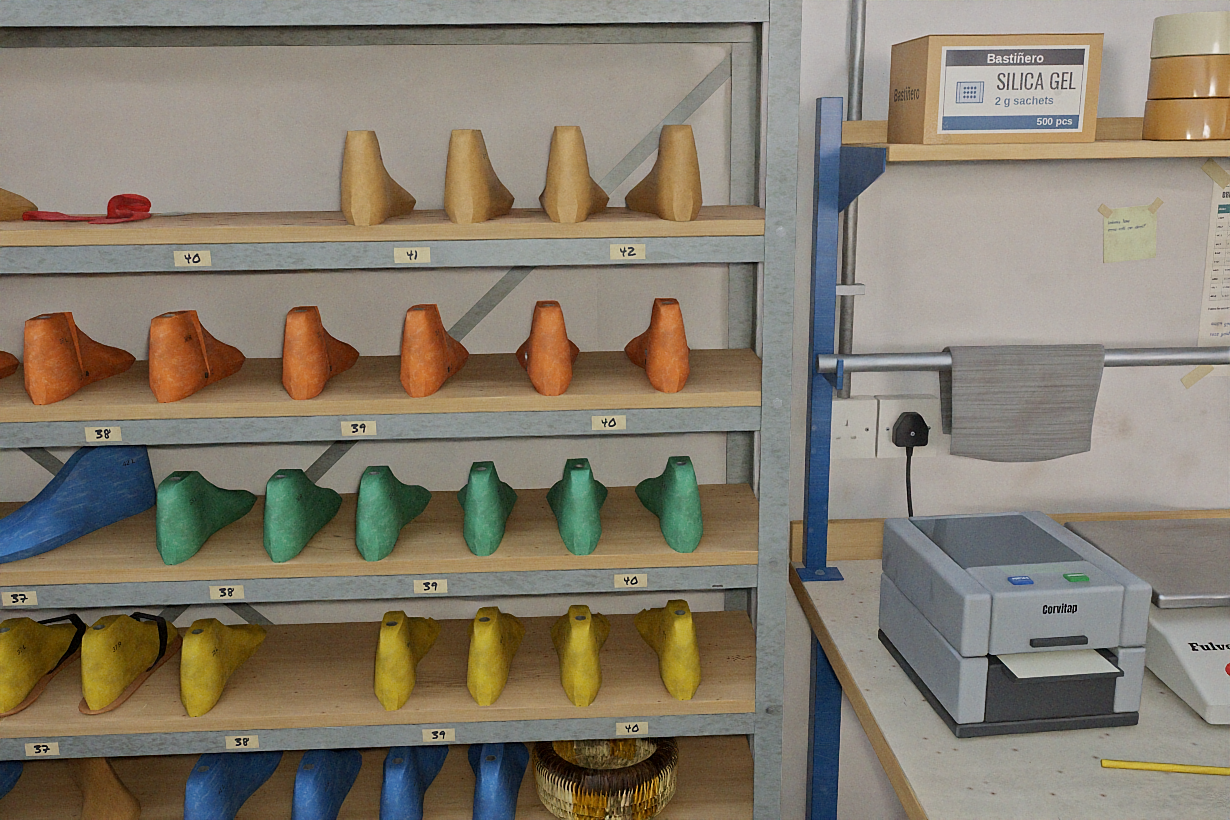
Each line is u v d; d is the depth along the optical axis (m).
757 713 1.412
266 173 1.515
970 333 1.615
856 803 1.793
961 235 1.580
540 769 1.495
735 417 1.320
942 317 1.607
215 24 1.189
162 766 1.645
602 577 1.361
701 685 1.449
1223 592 1.252
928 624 1.215
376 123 1.506
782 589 1.373
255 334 1.567
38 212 1.369
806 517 1.605
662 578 1.365
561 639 1.488
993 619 1.123
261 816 1.521
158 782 1.605
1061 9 1.512
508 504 1.465
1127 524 1.469
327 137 1.507
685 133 1.239
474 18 1.200
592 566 1.357
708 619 1.646
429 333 1.300
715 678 1.467
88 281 1.539
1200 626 1.258
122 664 1.428
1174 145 1.276
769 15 1.210
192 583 1.339
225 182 1.515
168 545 1.334
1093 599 1.129
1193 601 1.248
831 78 1.519
